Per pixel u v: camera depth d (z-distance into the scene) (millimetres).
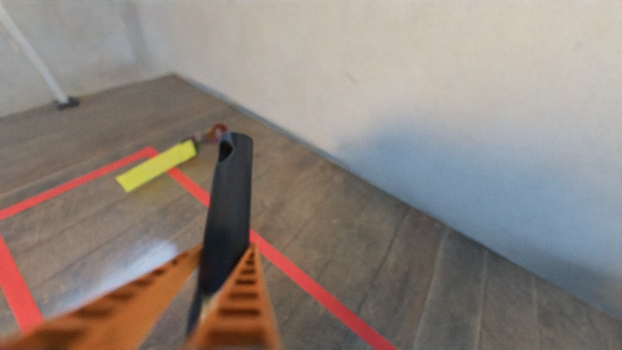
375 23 566
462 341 406
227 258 130
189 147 629
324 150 918
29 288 389
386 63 600
